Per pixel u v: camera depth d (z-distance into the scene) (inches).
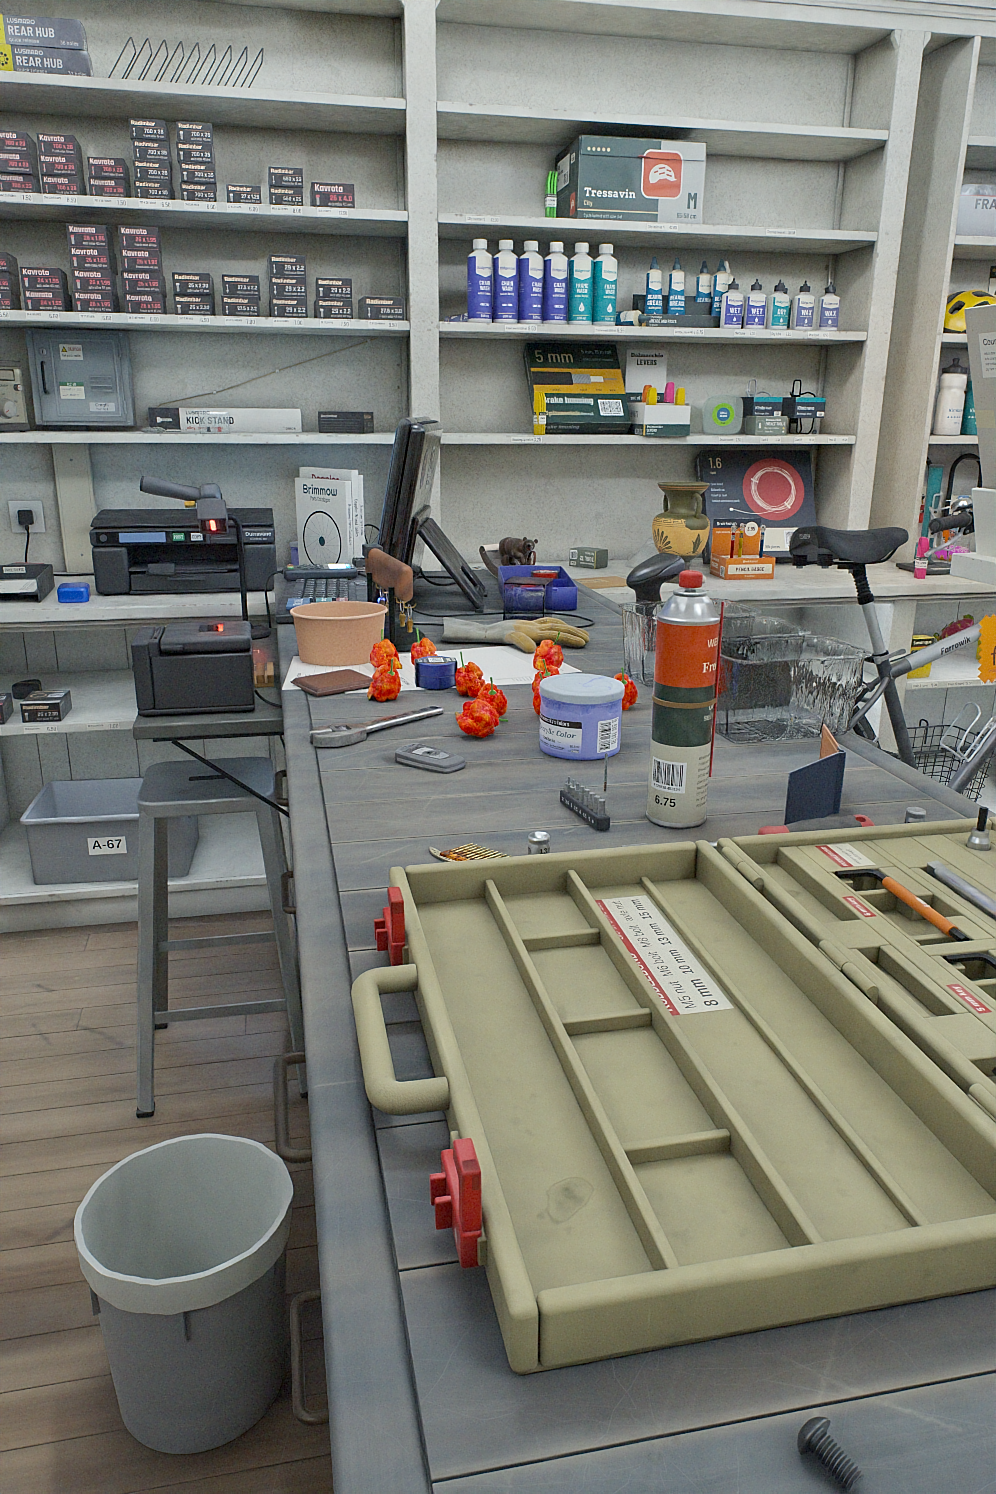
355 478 105.51
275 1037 87.37
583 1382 17.01
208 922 106.72
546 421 113.49
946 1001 25.83
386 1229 20.21
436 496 110.88
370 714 53.76
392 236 112.09
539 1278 18.70
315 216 100.85
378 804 41.59
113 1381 53.87
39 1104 78.85
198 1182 58.25
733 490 123.93
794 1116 22.96
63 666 118.51
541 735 47.99
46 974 96.78
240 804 73.70
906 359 122.82
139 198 97.45
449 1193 19.48
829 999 26.41
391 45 107.15
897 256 113.49
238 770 79.02
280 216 100.91
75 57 94.20
